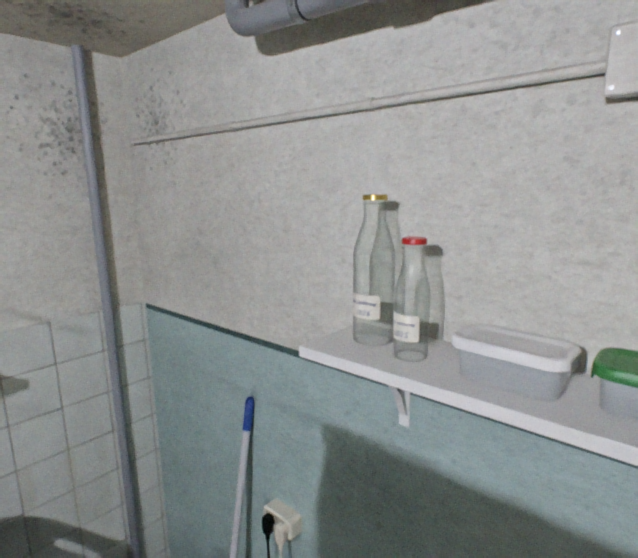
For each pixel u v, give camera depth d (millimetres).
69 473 1507
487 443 832
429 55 782
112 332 1515
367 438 1028
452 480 896
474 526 880
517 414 583
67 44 1321
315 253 1039
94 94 1417
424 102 802
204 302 1381
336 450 1103
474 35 727
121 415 1579
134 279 1599
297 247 1075
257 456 1331
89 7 1057
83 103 1355
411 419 937
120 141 1498
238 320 1281
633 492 685
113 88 1459
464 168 774
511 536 831
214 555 1613
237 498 1302
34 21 1139
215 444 1479
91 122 1382
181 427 1615
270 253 1142
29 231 1329
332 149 956
